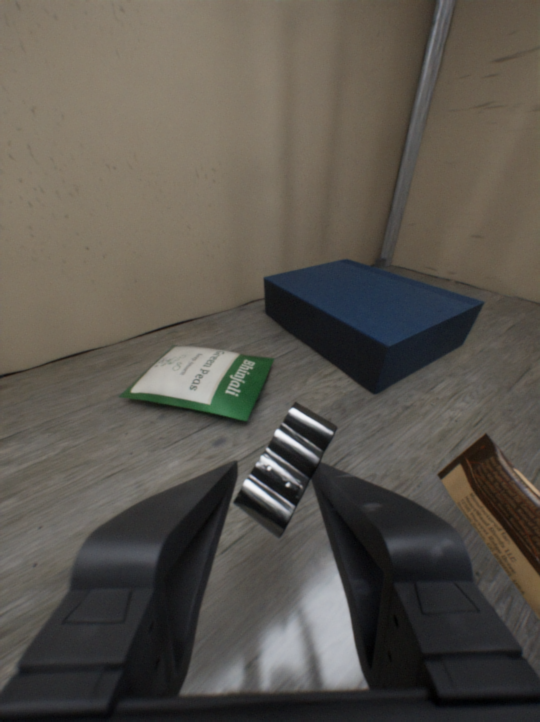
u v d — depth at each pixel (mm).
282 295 521
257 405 382
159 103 398
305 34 467
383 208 815
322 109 547
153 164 431
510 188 614
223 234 548
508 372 433
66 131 357
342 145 623
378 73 580
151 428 351
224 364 395
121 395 371
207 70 408
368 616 79
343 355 422
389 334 360
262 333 551
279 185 569
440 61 620
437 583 58
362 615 79
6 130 326
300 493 113
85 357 490
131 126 394
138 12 344
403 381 419
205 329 569
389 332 364
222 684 175
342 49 514
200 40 387
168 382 366
